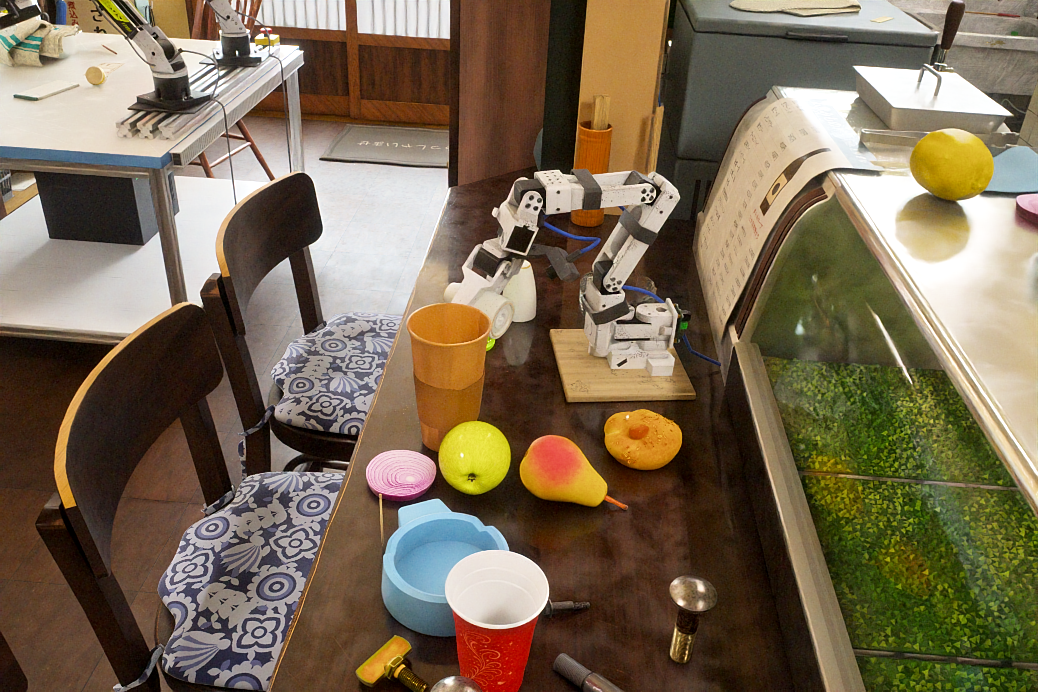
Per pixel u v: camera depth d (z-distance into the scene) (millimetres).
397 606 781
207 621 1135
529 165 1869
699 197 1627
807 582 761
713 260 1280
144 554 2125
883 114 1194
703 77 1516
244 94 2750
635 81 1486
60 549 980
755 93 1524
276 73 2975
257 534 1274
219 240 1422
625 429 984
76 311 2630
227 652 1098
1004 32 4412
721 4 1577
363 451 992
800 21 1482
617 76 1484
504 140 1845
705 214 1434
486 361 1164
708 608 716
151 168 2276
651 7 1424
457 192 1659
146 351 1182
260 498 1337
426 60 4840
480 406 1077
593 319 1094
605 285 1069
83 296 2708
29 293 2707
